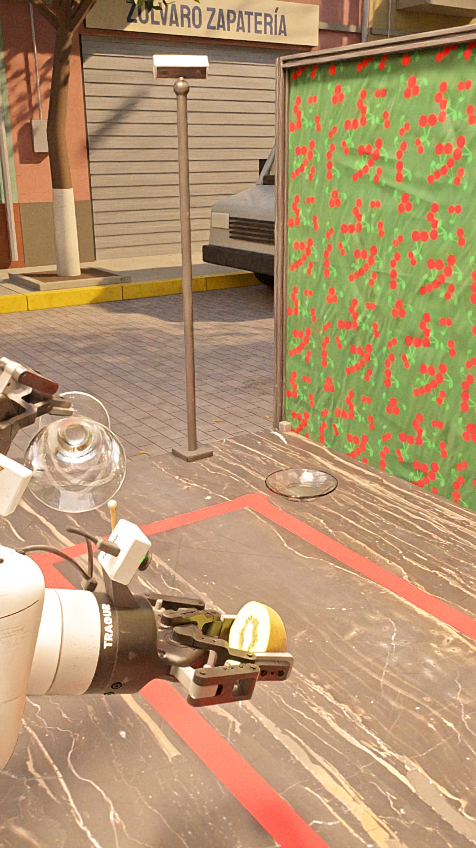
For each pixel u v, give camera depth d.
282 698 0.852
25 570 0.463
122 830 0.687
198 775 0.747
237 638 0.666
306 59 1.392
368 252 1.380
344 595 1.049
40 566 1.129
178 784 0.736
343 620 0.993
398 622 0.988
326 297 1.496
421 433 1.359
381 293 1.373
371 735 0.796
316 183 1.457
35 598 0.462
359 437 1.497
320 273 1.497
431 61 1.190
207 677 0.564
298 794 0.724
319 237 1.479
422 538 1.202
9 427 0.655
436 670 0.895
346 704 0.841
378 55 1.267
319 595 1.049
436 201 1.234
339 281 1.457
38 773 0.751
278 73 1.458
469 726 0.808
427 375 1.322
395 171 1.292
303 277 1.541
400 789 0.728
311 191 1.473
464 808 0.707
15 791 0.730
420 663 0.908
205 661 0.612
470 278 1.209
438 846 0.668
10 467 0.575
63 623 0.550
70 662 0.548
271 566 1.124
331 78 1.372
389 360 1.389
